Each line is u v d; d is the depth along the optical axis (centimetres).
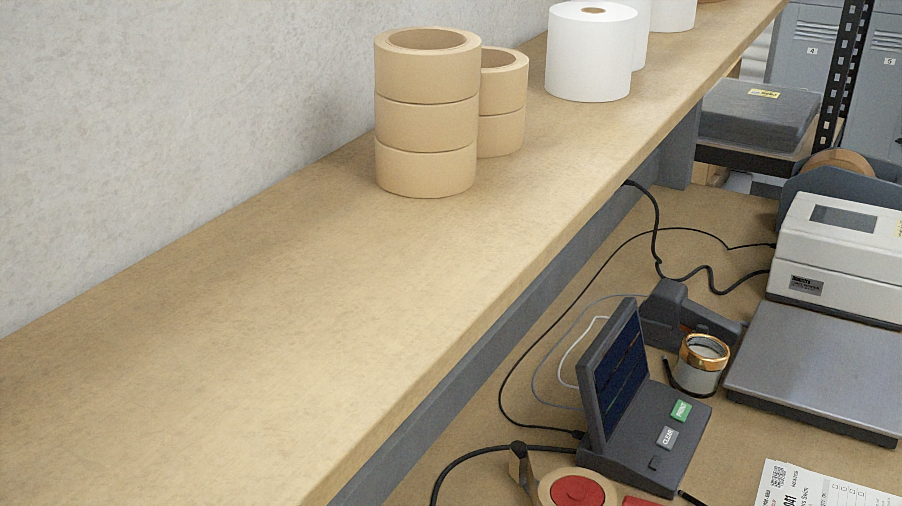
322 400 60.0
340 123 101.1
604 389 130.2
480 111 95.0
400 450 125.9
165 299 71.2
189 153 80.7
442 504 127.7
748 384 145.6
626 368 137.8
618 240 199.6
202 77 79.9
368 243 79.8
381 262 76.8
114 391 60.7
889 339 157.5
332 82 97.8
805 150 221.1
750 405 146.6
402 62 82.4
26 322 69.2
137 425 57.6
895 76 373.0
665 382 153.5
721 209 214.2
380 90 85.8
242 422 57.9
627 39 111.6
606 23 109.2
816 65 386.0
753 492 130.3
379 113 86.9
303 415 58.6
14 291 67.5
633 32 112.4
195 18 77.4
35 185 67.0
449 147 86.3
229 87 83.3
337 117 100.3
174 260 76.8
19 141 64.8
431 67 82.2
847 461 136.4
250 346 65.5
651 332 161.1
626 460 130.5
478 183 91.6
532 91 117.8
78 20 66.8
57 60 66.1
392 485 126.3
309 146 96.8
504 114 95.9
